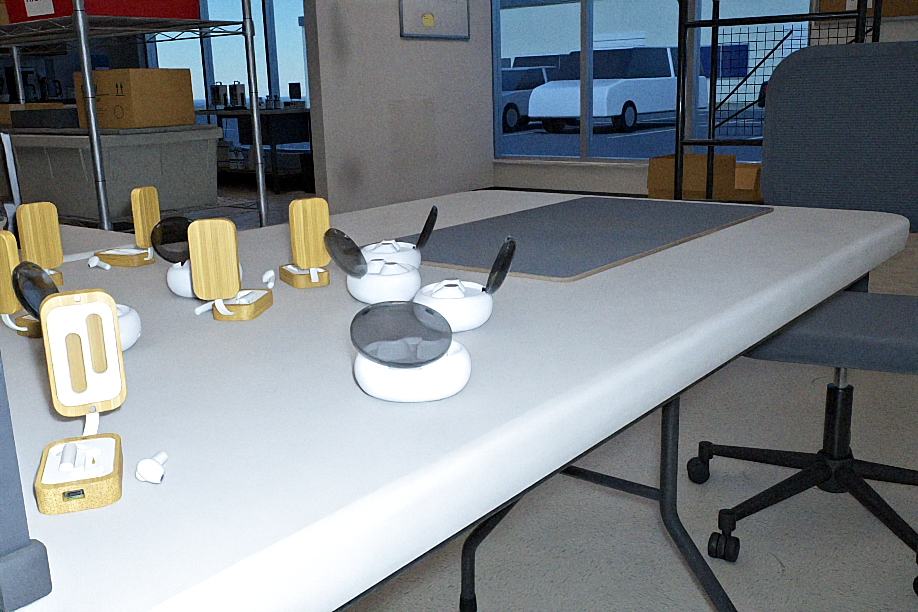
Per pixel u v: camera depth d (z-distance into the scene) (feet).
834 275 3.148
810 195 6.524
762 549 5.989
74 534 1.324
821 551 5.940
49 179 7.937
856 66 6.303
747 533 6.204
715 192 15.724
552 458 1.801
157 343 2.327
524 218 4.187
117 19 7.395
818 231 3.677
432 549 1.718
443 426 1.699
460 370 1.806
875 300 6.340
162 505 1.409
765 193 6.687
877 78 6.253
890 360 5.285
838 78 6.362
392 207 4.820
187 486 1.474
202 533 1.315
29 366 2.162
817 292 3.021
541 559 5.950
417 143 22.088
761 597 5.438
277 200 25.909
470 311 2.289
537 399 1.828
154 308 2.709
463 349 1.848
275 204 25.009
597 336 2.265
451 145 23.128
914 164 6.209
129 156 7.652
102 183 7.289
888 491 6.760
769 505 5.980
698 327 2.327
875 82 6.261
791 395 8.849
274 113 26.874
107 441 1.560
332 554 1.319
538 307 2.576
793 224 3.868
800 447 7.608
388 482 1.465
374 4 20.361
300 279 2.905
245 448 1.624
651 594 5.506
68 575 1.211
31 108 9.181
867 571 5.685
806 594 5.455
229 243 2.426
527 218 4.184
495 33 24.206
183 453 1.610
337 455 1.580
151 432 1.715
